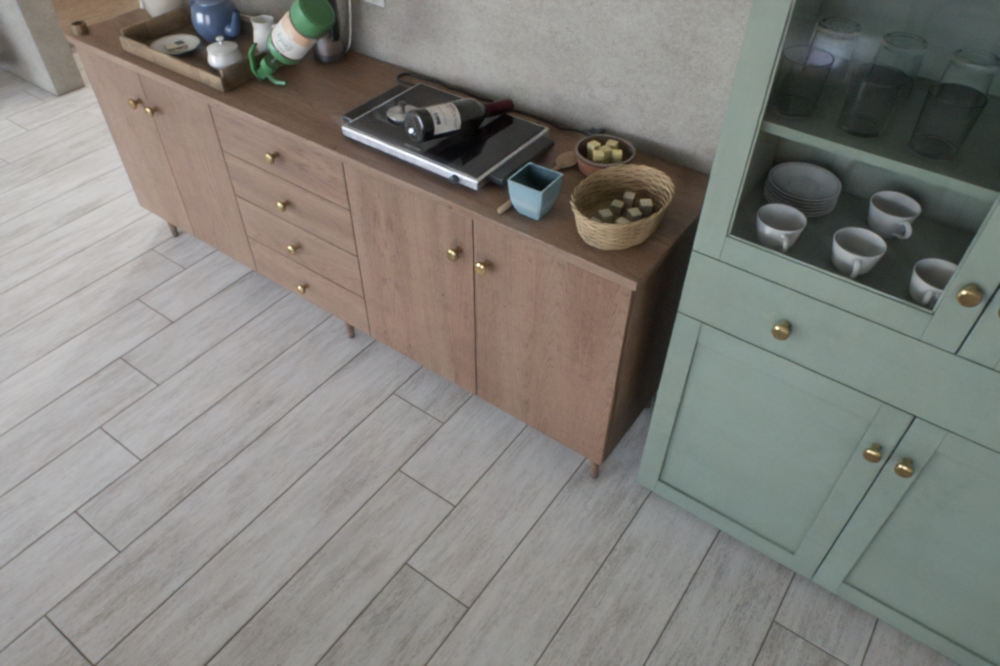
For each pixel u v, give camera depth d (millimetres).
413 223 1765
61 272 2671
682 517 1962
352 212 1894
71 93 3675
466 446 2124
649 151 1775
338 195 1887
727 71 1546
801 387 1422
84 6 3994
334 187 1877
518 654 1698
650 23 1587
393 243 1864
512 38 1824
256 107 1924
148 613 1759
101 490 2007
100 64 2248
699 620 1759
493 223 1575
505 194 1642
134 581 1817
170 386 2280
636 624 1751
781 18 1057
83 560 1857
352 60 2135
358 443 2128
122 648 1699
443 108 1666
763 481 1651
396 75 2067
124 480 2030
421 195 1667
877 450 1370
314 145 1803
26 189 3056
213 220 2403
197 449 2108
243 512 1960
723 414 1604
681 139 1704
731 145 1218
